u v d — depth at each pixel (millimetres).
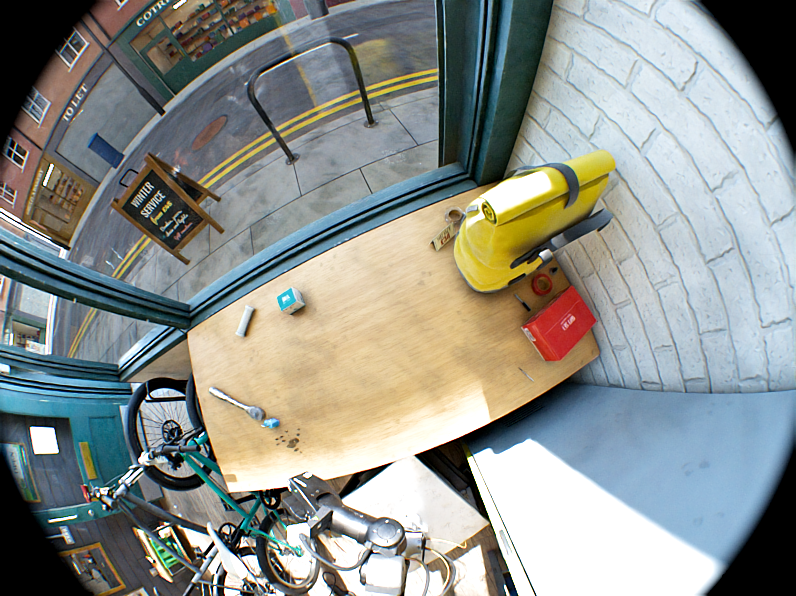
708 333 190
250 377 674
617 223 365
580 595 80
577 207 319
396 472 620
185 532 984
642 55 108
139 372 823
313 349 669
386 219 737
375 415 605
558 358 495
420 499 589
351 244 732
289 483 386
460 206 717
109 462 728
